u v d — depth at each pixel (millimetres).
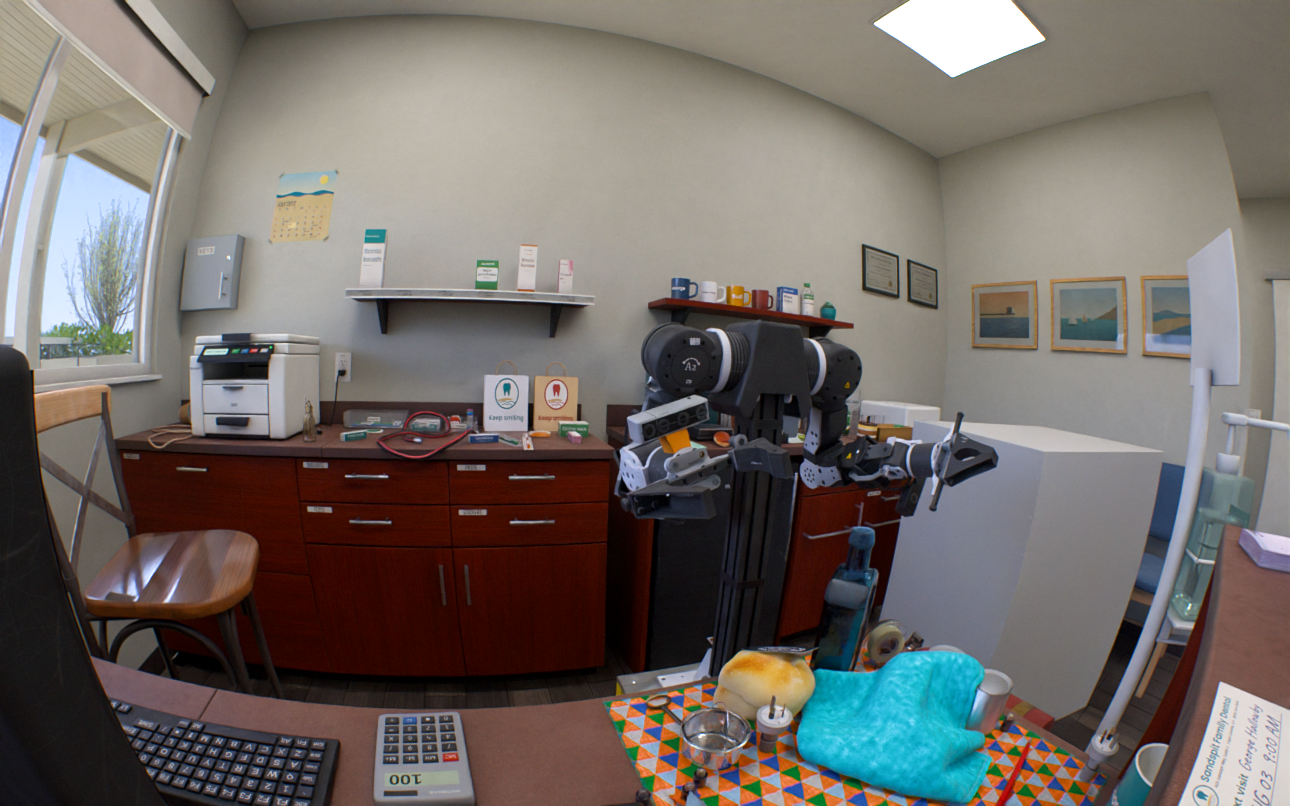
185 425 1235
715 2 1510
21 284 1189
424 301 1685
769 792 360
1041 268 1945
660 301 1865
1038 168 1826
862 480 760
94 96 1146
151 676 314
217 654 542
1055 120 1592
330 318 1582
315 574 1213
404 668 1332
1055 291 1864
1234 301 200
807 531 1744
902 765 333
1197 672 76
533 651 1477
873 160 2359
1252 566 106
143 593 456
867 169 2346
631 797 361
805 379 762
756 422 767
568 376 1927
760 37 1730
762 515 794
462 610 1385
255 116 1311
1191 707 58
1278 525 861
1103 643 955
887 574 1960
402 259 1654
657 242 1986
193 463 1036
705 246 2060
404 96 1545
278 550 1164
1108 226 1468
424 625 1346
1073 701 979
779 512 1696
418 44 1517
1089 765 237
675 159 1969
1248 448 1208
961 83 1655
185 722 270
